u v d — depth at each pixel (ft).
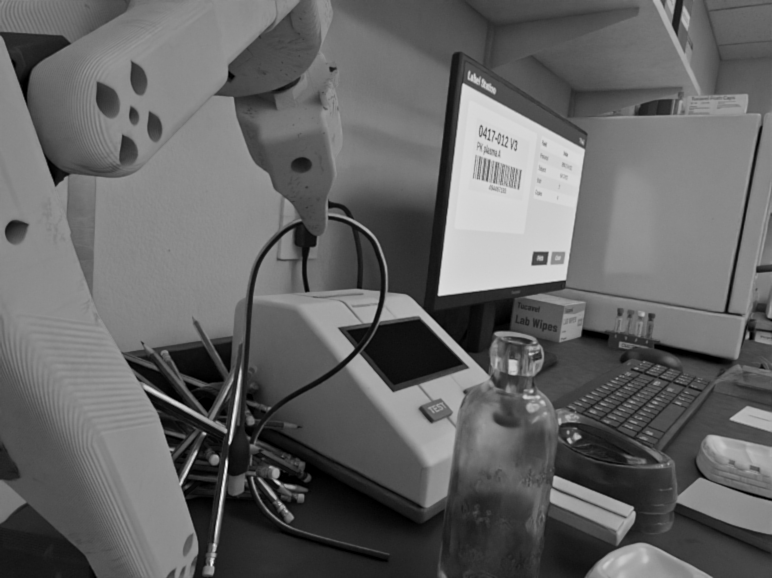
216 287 2.066
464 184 2.291
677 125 3.628
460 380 1.655
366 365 1.473
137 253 1.788
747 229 3.423
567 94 4.773
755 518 1.483
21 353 0.286
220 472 1.215
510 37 3.375
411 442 1.311
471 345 3.023
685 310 3.654
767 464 1.794
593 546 1.336
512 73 3.825
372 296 1.860
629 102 4.575
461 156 2.232
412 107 2.913
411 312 1.866
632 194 3.816
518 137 2.658
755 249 3.403
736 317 3.485
